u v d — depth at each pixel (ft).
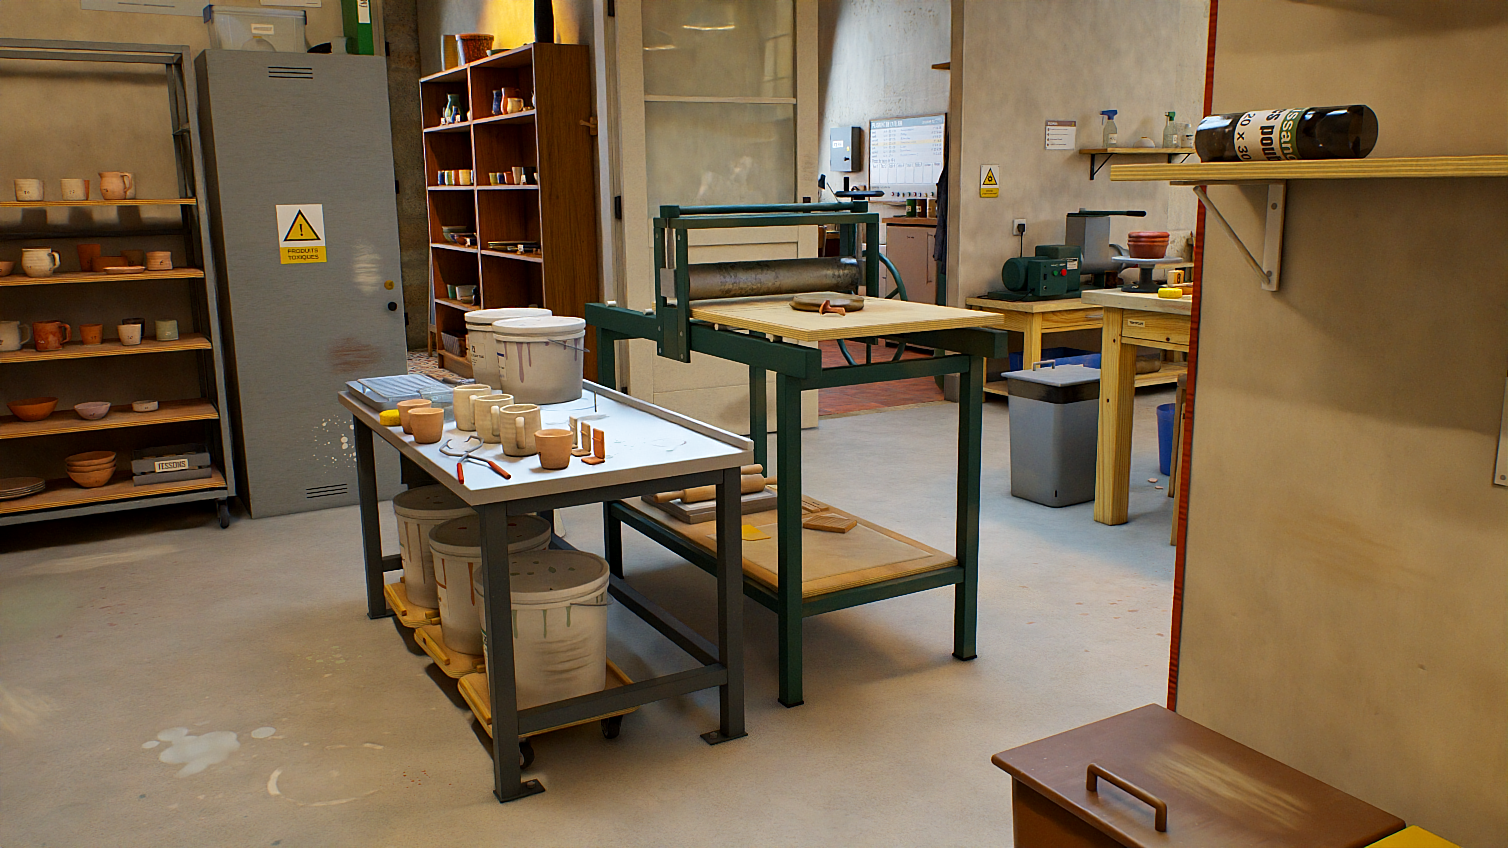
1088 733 4.881
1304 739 4.772
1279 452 4.727
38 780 7.656
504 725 7.232
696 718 8.418
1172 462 13.997
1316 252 4.488
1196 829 4.152
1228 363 4.894
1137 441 17.092
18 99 12.900
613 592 9.689
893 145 29.069
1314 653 4.689
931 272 25.325
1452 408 4.104
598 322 10.917
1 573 11.825
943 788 7.403
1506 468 3.953
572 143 18.479
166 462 13.123
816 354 7.865
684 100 16.452
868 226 10.071
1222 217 4.436
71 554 12.419
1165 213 22.047
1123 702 8.586
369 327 13.949
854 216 9.856
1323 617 4.636
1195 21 21.612
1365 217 4.303
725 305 9.501
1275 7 4.524
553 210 18.505
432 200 24.182
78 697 8.906
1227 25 4.717
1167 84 21.512
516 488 6.948
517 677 7.739
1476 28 3.896
